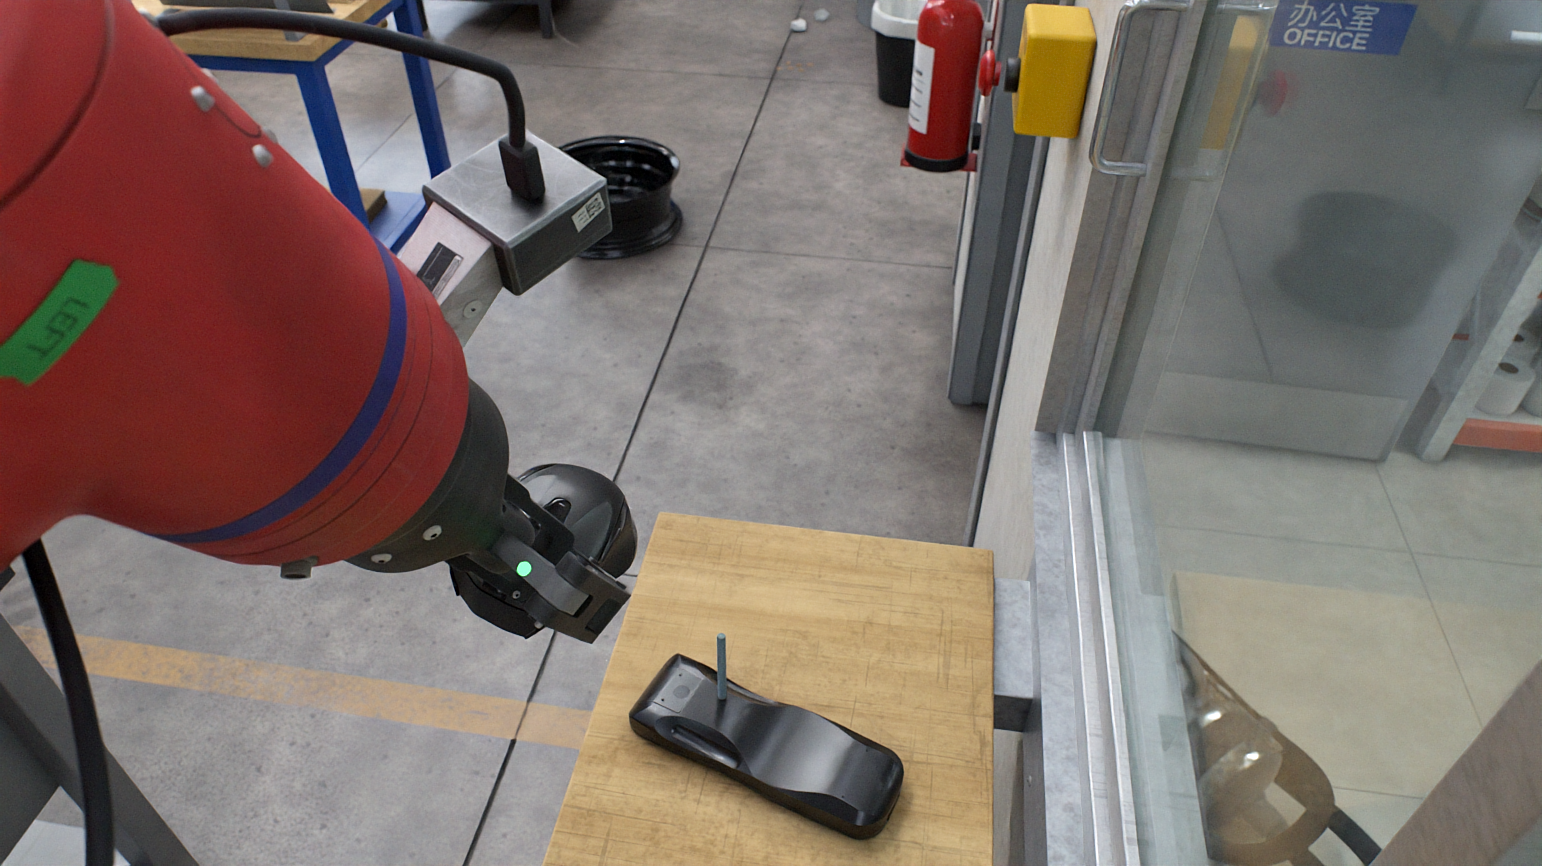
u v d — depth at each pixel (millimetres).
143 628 2035
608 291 2939
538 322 2825
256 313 213
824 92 3981
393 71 4151
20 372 179
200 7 2416
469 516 335
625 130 3728
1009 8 1927
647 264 3047
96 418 197
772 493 2326
